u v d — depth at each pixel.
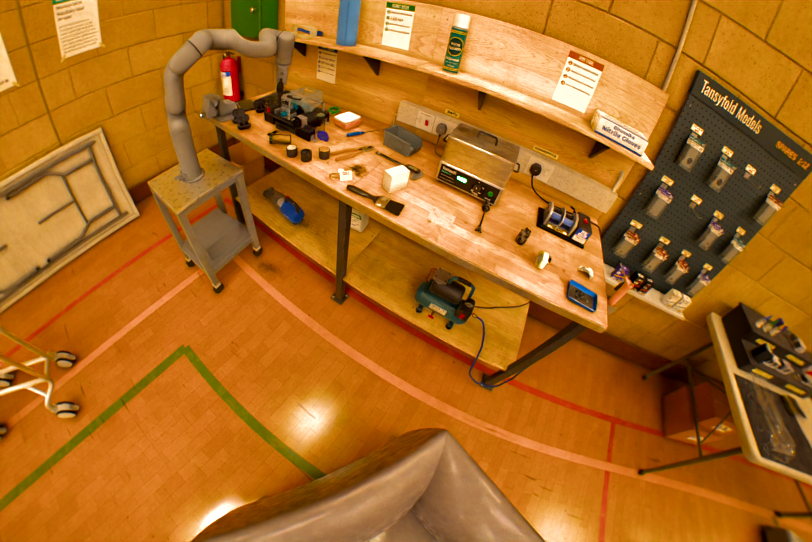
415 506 0.377
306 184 1.886
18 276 0.749
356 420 0.947
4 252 0.671
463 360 1.236
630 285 0.587
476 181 0.955
